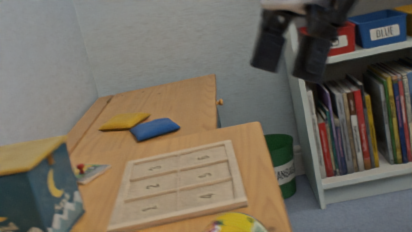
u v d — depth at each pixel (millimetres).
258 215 761
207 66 2101
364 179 1847
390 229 1660
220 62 2097
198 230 756
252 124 1177
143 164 1059
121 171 1062
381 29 1753
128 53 2091
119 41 2080
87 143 1452
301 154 2171
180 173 969
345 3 478
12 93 1329
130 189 945
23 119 1363
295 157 2174
